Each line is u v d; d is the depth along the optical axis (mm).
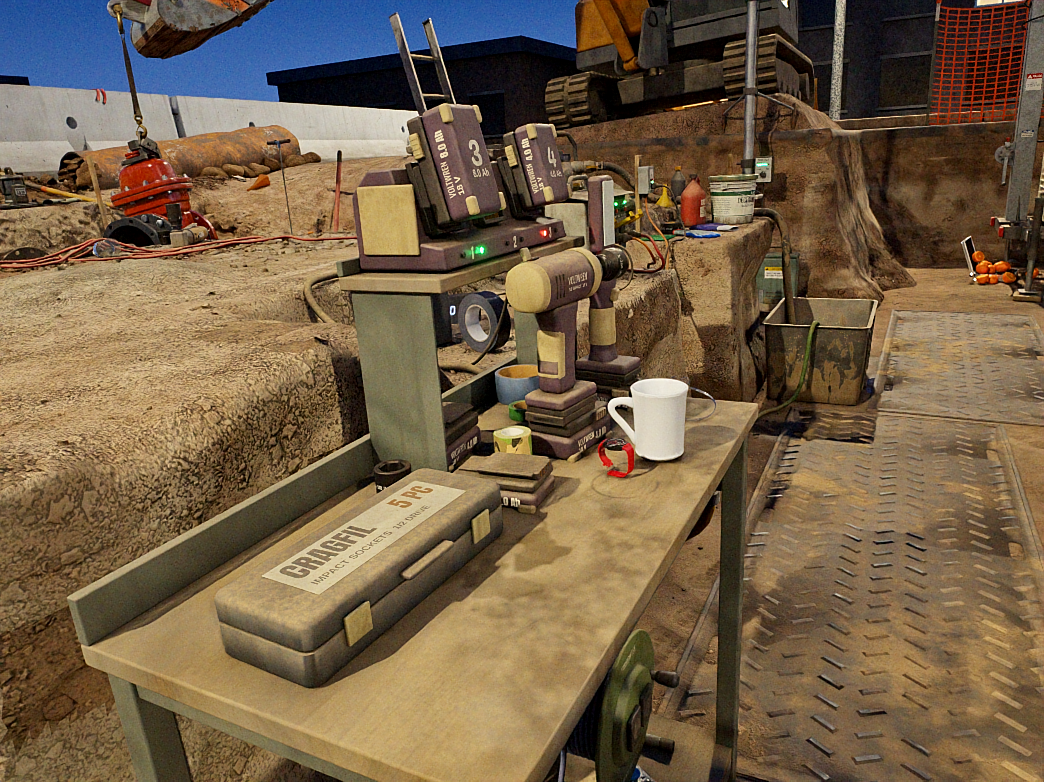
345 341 1187
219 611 636
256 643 621
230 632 637
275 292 1696
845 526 2542
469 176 898
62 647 800
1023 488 2726
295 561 680
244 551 837
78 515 757
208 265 2089
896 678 1813
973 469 2906
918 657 1880
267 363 1060
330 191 6334
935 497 2703
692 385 3447
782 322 4226
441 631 673
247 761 1084
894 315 5470
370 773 541
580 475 982
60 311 1546
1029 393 3697
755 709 1744
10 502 702
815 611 2093
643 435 997
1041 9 5855
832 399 3720
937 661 1861
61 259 2682
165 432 892
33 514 718
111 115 7388
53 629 785
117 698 709
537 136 1091
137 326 1381
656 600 2201
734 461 1211
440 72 6079
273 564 678
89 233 5149
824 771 1558
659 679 1323
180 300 1578
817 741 1632
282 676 617
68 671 815
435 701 585
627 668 1221
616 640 656
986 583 2168
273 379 1026
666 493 915
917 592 2149
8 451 788
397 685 606
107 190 6020
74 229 5061
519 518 875
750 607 2131
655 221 3862
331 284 1785
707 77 6653
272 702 595
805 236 5690
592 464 1014
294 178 6766
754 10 5171
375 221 934
